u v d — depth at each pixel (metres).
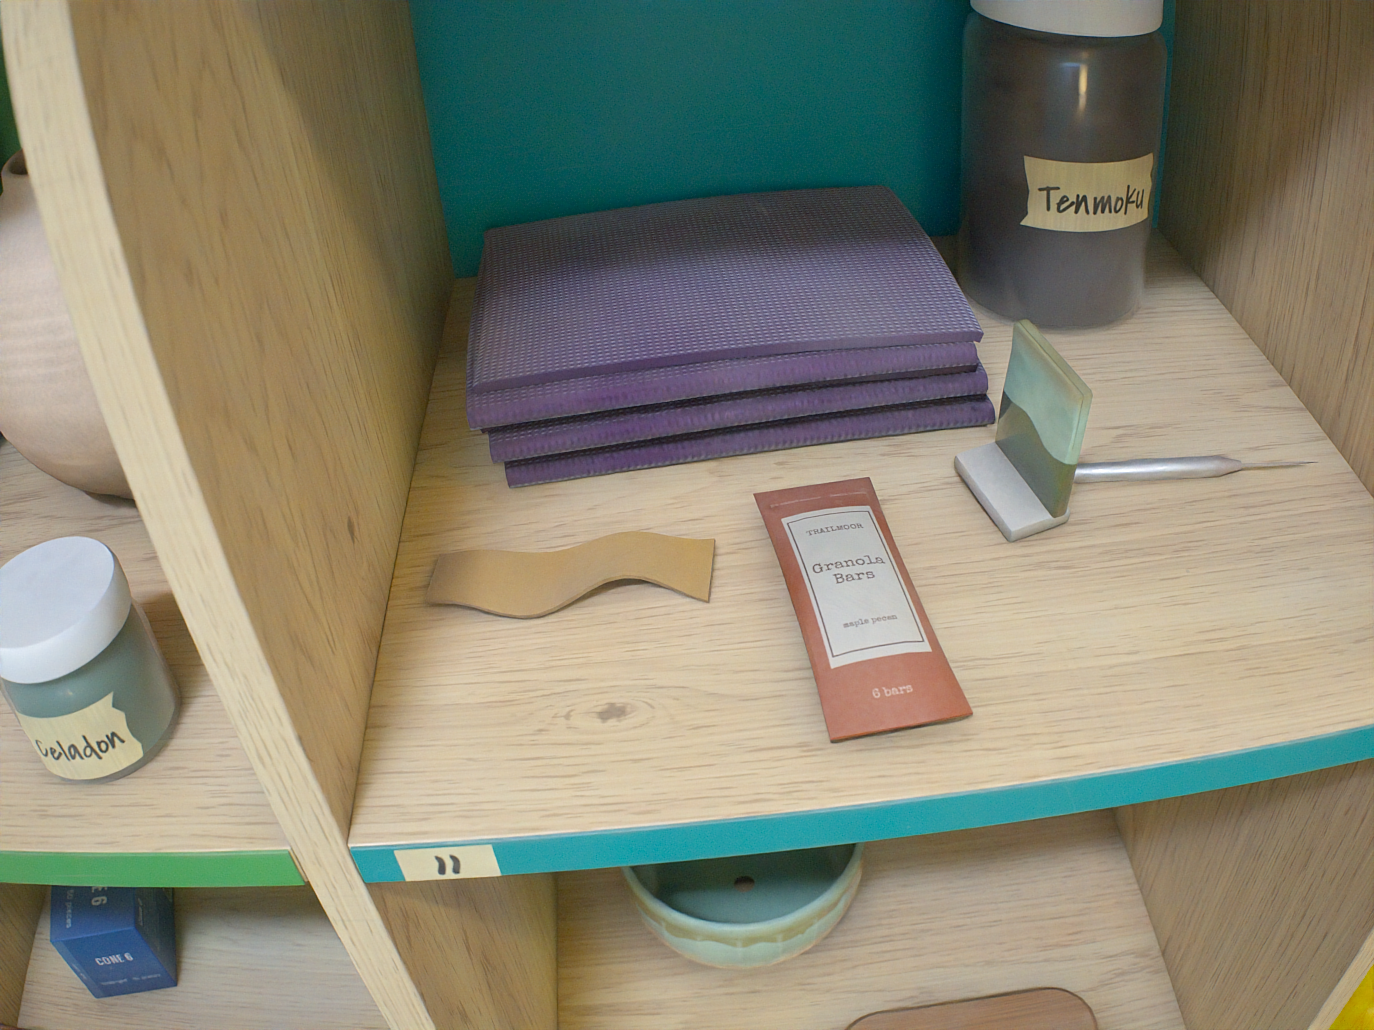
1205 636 0.397
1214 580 0.418
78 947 0.692
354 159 0.431
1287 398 0.508
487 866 0.357
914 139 0.609
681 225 0.563
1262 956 0.574
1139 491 0.461
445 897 0.472
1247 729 0.362
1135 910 0.758
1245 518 0.444
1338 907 0.489
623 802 0.359
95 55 0.207
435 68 0.564
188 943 0.772
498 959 0.565
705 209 0.577
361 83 0.444
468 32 0.554
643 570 0.428
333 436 0.384
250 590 0.294
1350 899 0.478
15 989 0.716
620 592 0.433
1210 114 0.553
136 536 0.477
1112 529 0.444
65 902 0.708
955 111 0.600
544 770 0.370
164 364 0.249
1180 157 0.600
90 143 0.210
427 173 0.576
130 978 0.724
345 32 0.419
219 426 0.281
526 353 0.478
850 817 0.355
